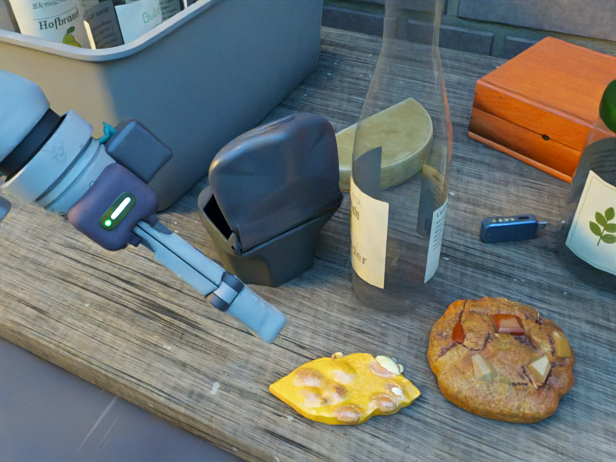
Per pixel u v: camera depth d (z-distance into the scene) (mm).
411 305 423
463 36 741
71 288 445
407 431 351
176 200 512
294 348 398
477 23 729
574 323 406
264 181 371
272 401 368
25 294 442
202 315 422
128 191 258
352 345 398
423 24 757
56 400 416
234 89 536
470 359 363
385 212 352
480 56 705
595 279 436
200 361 392
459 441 345
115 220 257
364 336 404
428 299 426
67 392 421
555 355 365
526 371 355
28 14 506
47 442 392
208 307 427
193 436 392
